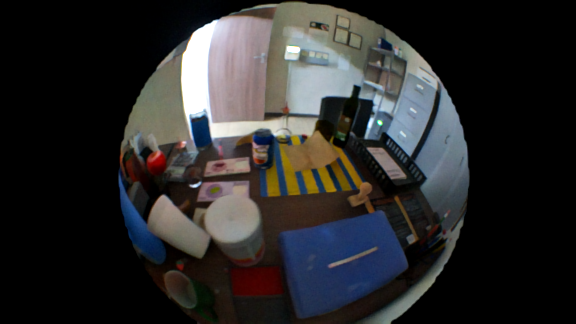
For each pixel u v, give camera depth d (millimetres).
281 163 510
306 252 236
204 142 494
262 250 263
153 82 445
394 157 644
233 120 2173
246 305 208
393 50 1271
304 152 564
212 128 2024
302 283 197
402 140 1399
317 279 204
